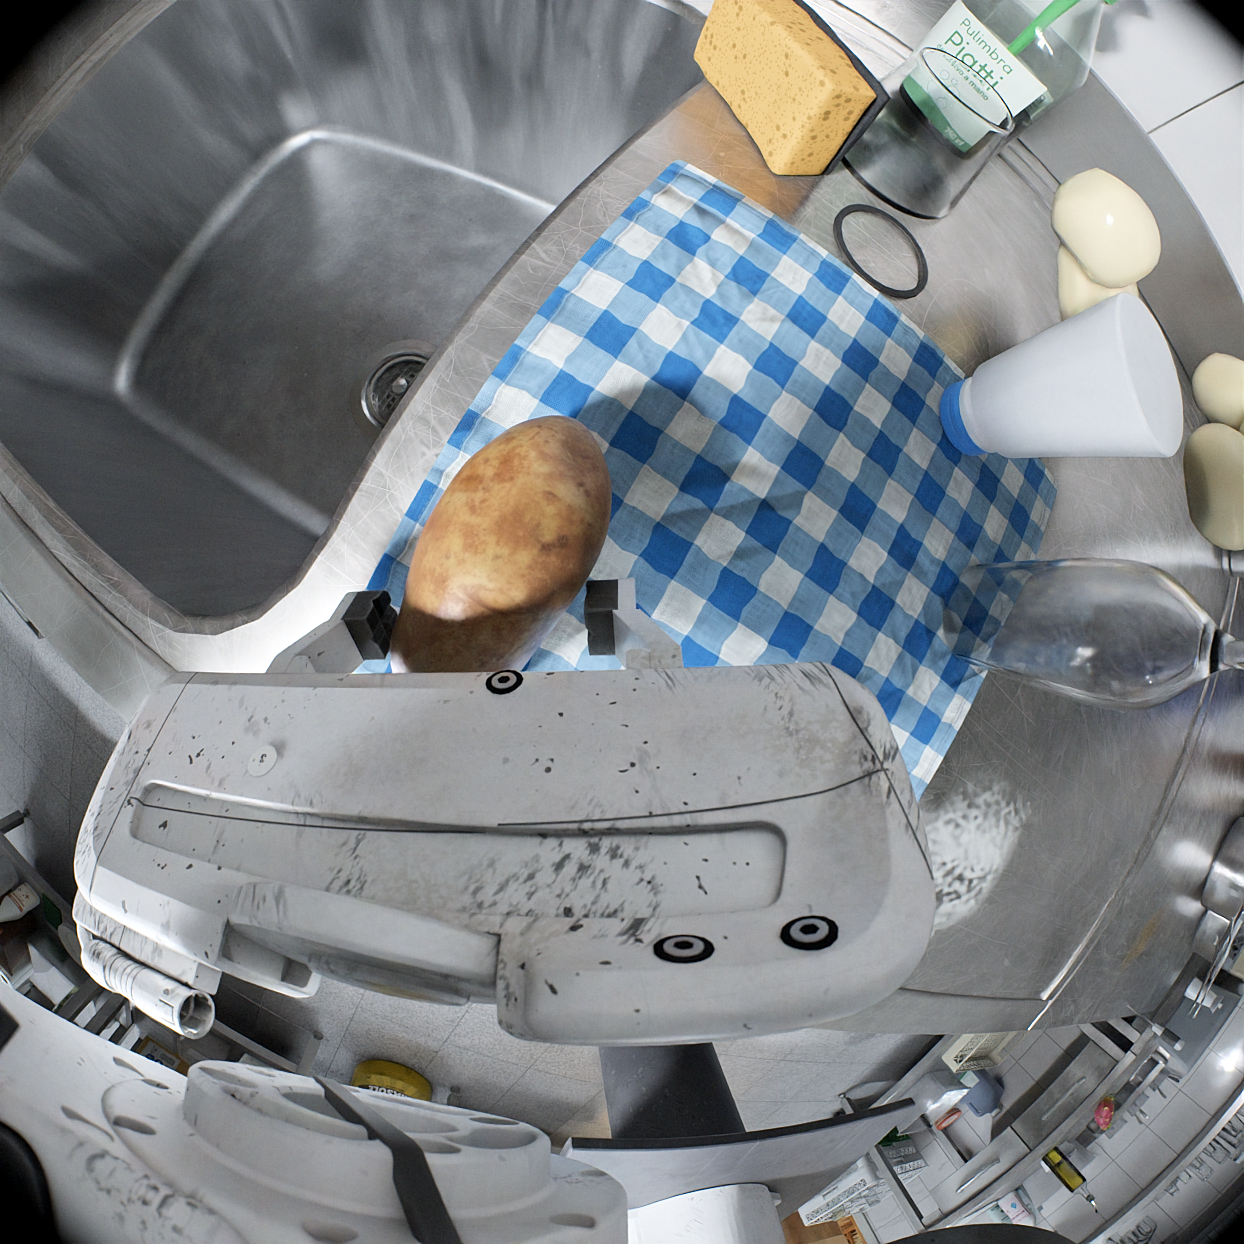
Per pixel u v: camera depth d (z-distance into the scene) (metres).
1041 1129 0.705
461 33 0.193
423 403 0.164
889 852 0.064
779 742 0.088
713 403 0.181
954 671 0.215
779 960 0.052
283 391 0.400
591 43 0.193
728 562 0.189
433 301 0.416
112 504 0.184
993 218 0.193
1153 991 0.449
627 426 0.177
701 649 0.192
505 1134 0.056
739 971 0.051
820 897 0.064
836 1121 0.261
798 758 0.085
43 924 0.647
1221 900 0.355
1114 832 0.280
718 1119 0.329
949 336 0.196
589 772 0.085
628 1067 0.408
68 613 0.136
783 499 0.190
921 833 0.067
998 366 0.148
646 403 0.177
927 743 0.218
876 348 0.189
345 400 0.416
